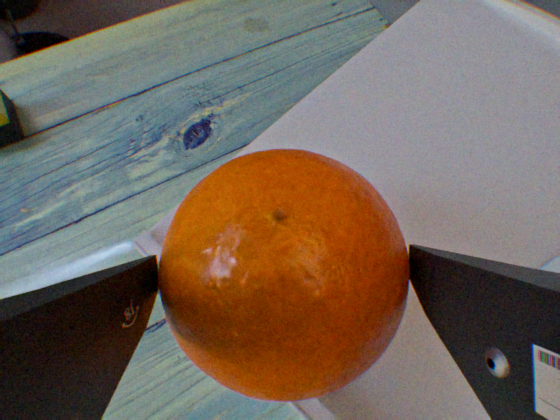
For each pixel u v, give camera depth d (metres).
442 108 0.195
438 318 0.091
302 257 0.078
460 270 0.081
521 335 0.064
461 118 0.193
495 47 0.219
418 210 0.169
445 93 0.200
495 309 0.071
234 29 0.562
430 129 0.189
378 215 0.092
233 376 0.086
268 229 0.081
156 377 0.354
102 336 0.077
